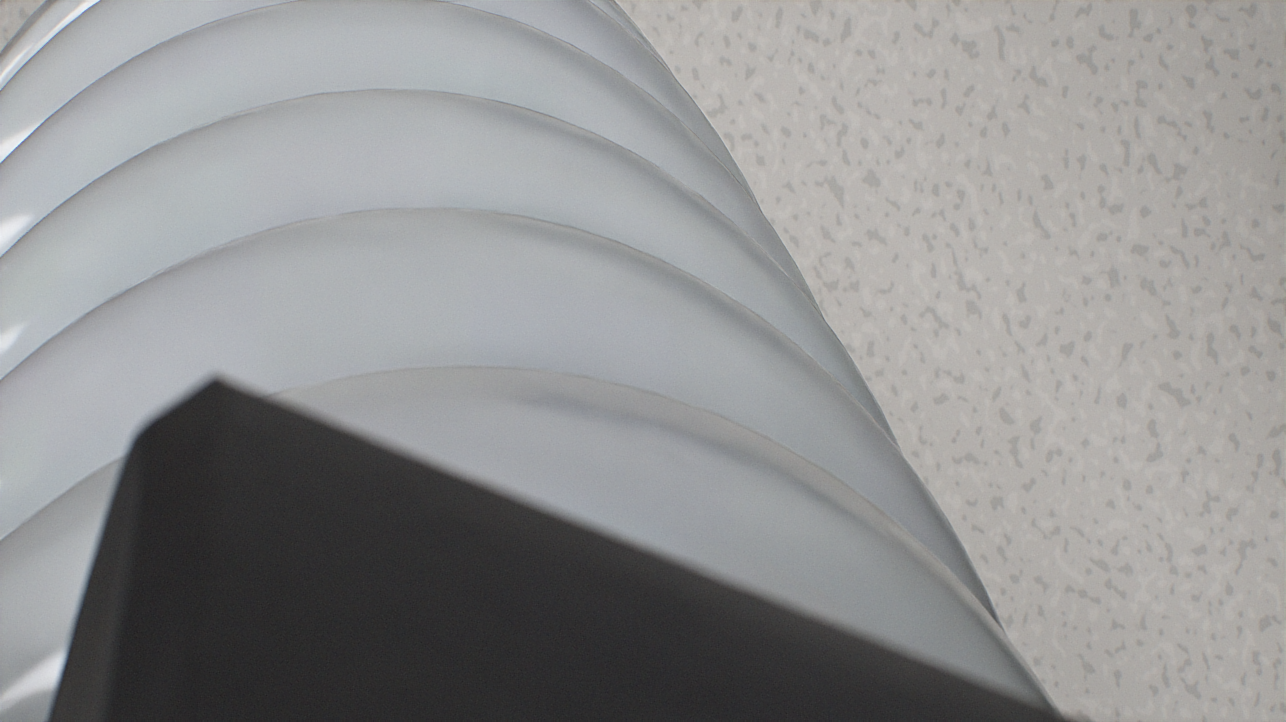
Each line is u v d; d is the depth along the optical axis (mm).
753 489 104
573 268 121
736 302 126
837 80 325
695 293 124
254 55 152
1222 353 309
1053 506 324
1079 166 313
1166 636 320
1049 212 316
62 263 135
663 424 105
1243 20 299
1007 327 322
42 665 99
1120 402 317
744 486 104
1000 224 319
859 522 106
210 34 153
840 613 104
